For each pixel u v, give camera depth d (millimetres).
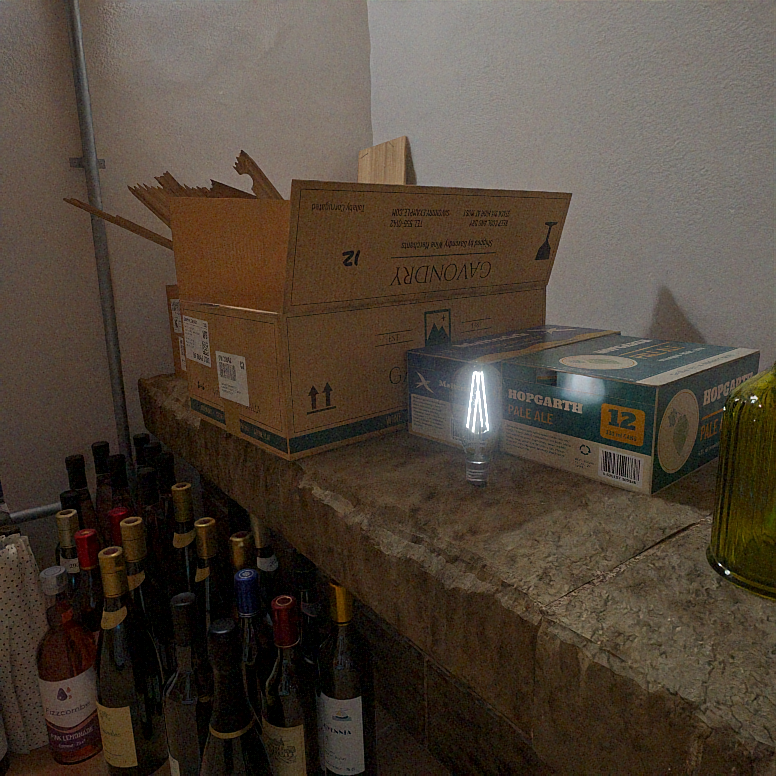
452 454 811
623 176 1046
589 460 703
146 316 1328
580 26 1066
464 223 880
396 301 865
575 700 437
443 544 584
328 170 1530
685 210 969
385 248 805
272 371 785
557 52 1111
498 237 939
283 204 1083
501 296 1008
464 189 850
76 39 1142
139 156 1269
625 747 406
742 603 467
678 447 679
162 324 1351
